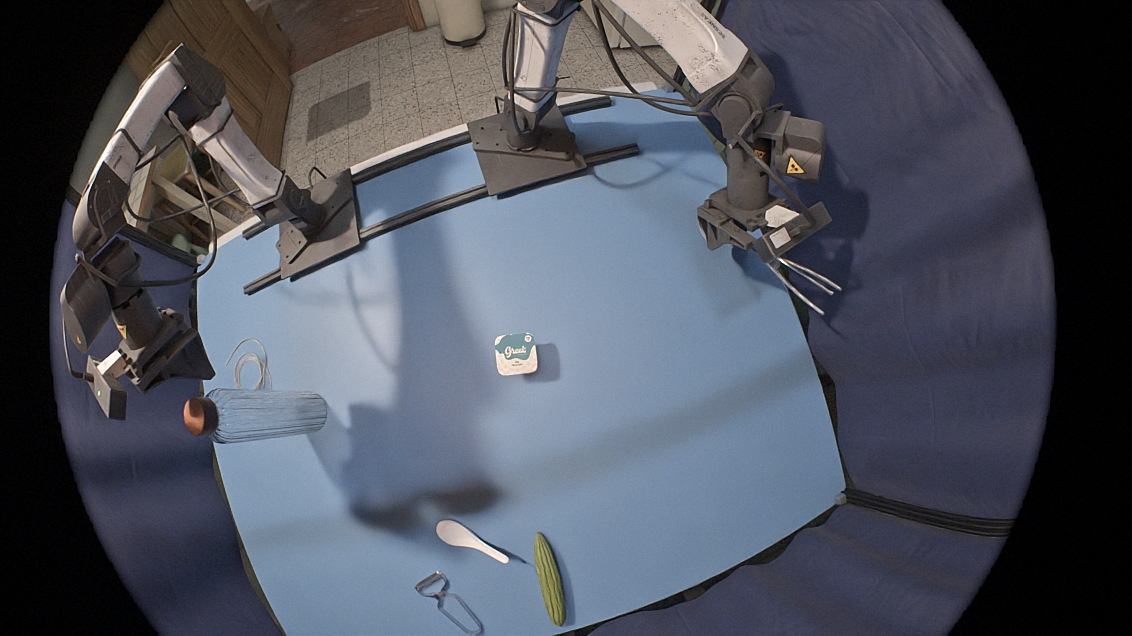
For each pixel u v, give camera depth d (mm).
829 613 322
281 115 1517
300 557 531
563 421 592
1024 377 170
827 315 572
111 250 171
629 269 642
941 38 144
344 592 521
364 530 549
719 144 1364
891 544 365
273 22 1442
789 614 357
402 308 627
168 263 554
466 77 1599
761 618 388
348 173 654
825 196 485
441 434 586
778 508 558
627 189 674
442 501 564
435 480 571
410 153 670
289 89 1590
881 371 462
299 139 1543
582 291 634
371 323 622
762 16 405
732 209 426
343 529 548
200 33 720
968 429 277
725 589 504
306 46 1718
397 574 534
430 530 553
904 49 219
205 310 625
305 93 1615
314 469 568
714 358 613
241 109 1155
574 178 677
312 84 1629
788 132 307
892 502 421
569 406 597
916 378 390
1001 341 210
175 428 478
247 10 1072
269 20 1374
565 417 594
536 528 557
